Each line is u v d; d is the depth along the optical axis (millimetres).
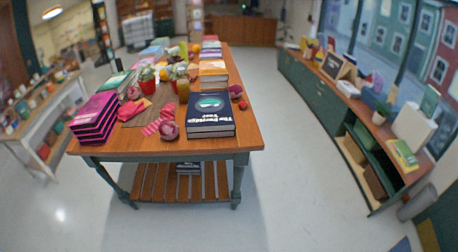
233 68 1120
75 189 1109
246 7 3964
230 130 597
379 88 1163
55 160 1316
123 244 856
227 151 595
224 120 592
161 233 971
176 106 761
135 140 596
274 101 2223
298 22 2994
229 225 1049
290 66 2468
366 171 1126
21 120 749
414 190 856
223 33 4151
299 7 2777
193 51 1374
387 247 702
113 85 720
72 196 1047
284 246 915
